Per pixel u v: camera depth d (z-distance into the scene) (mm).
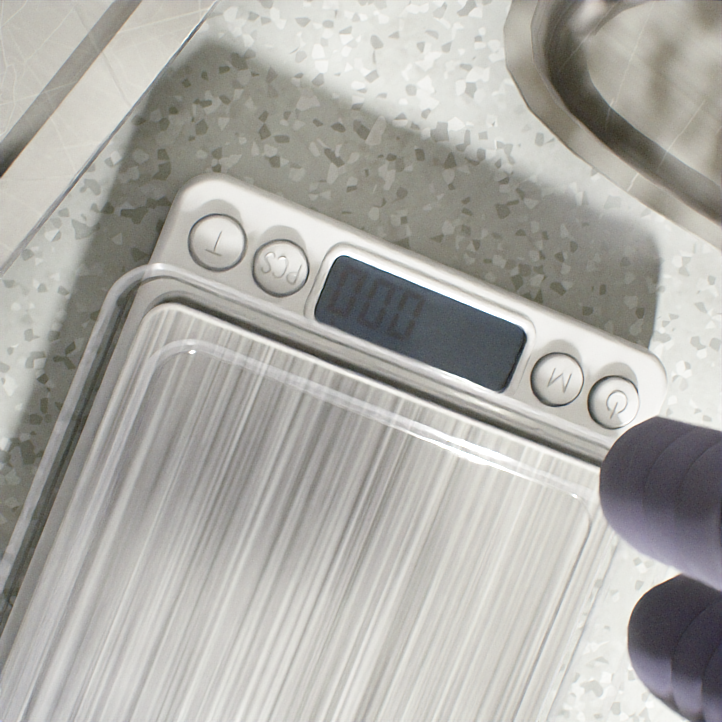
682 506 91
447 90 205
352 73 203
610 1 205
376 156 204
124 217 199
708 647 103
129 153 198
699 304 216
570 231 211
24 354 198
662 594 112
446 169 207
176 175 199
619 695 220
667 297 215
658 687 109
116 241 199
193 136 199
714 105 211
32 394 199
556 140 209
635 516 98
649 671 110
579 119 200
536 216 210
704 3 209
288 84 201
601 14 206
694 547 90
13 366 198
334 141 203
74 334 199
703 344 217
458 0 204
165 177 199
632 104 209
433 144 206
